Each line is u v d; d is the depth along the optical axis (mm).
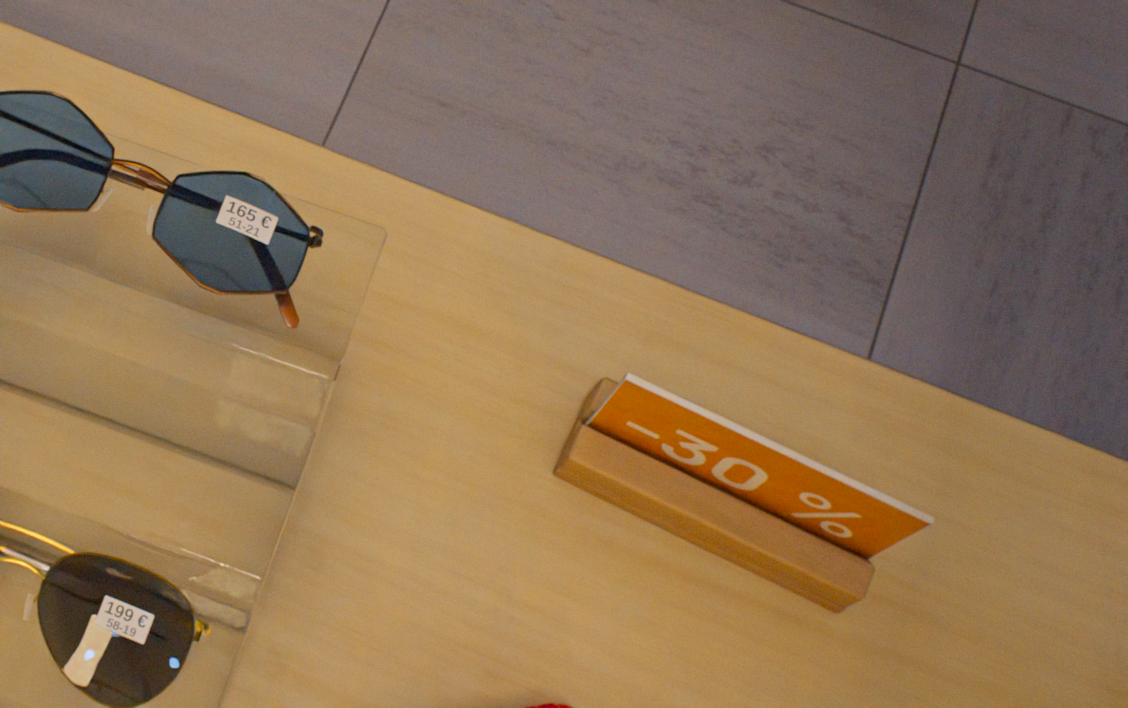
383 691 648
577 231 1709
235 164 731
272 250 552
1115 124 1759
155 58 1779
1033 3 1812
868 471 682
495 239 719
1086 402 1646
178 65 1776
